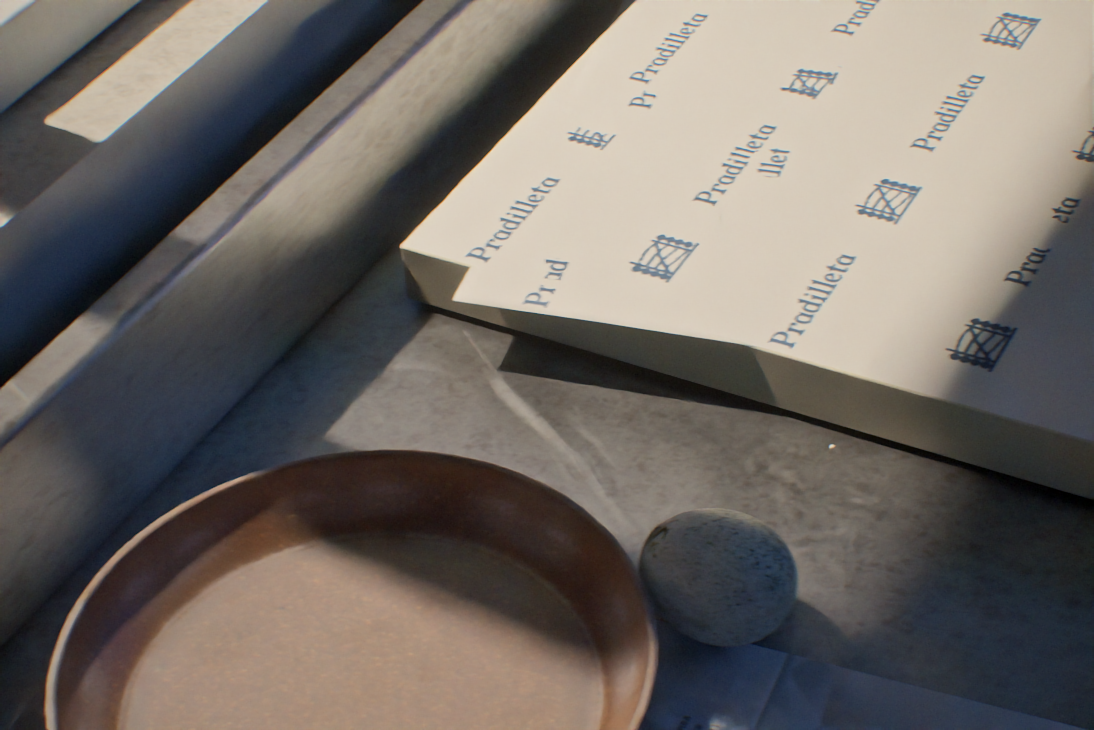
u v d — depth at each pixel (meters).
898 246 0.801
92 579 0.741
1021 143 0.844
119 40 0.802
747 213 0.822
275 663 0.699
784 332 0.769
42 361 0.717
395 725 0.677
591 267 0.803
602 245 0.812
